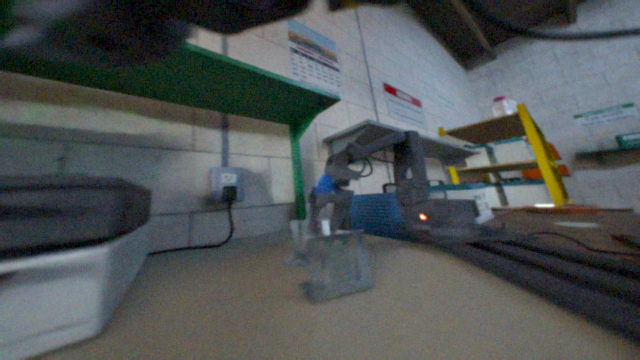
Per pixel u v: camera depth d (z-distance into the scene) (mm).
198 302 179
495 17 100
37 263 128
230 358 114
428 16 1996
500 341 115
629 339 108
